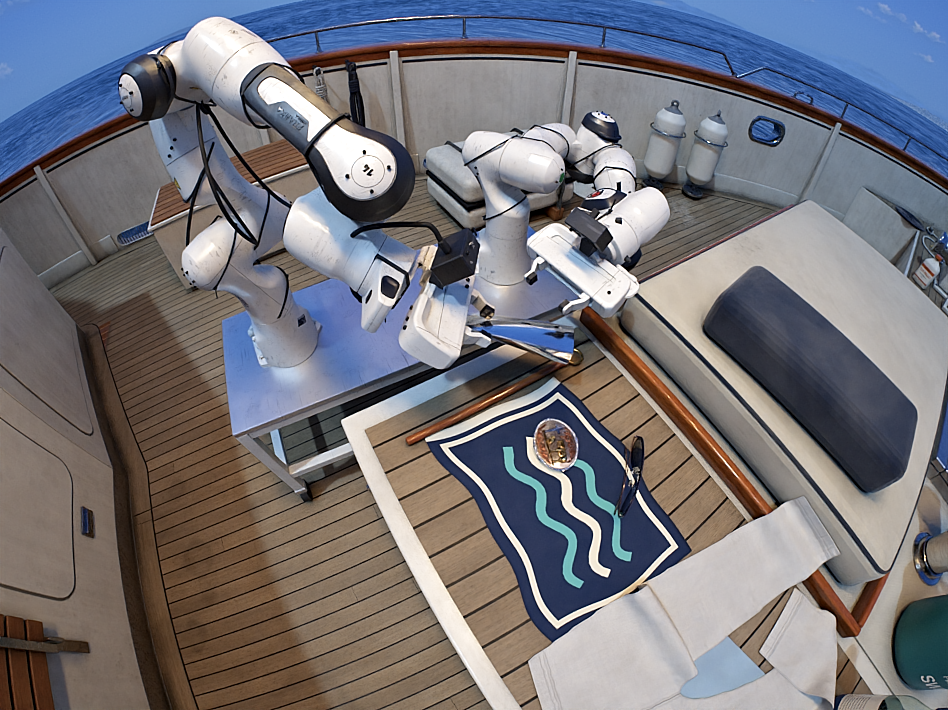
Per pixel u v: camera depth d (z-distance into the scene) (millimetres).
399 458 624
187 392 1380
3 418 587
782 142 2041
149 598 851
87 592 629
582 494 579
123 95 355
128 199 1909
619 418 666
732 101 1939
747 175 2322
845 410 418
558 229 666
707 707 336
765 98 1849
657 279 731
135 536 978
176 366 1464
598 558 511
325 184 379
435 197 2038
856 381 440
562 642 431
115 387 1377
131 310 1700
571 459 608
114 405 1316
